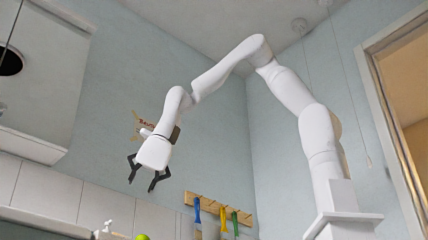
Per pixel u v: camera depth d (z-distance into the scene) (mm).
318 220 958
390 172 1894
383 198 1888
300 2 2514
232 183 2415
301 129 1153
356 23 2410
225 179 2391
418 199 1813
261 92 2827
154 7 2518
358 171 2034
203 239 2067
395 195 1852
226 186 2369
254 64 1477
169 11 2543
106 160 1913
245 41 1471
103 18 2333
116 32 2351
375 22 2307
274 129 2592
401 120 3459
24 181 1614
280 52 2828
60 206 1661
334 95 2328
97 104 2027
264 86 2827
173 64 2558
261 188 2486
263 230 2352
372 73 2191
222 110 2675
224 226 2155
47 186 1664
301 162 2326
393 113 2077
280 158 2460
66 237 1134
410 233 1732
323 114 1126
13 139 1560
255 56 1446
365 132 2087
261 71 1462
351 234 941
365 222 964
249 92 2929
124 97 2164
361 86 2212
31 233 1080
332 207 982
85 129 1915
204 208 2152
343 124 2207
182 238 1984
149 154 1391
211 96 2665
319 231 1002
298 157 2357
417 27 2154
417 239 1703
